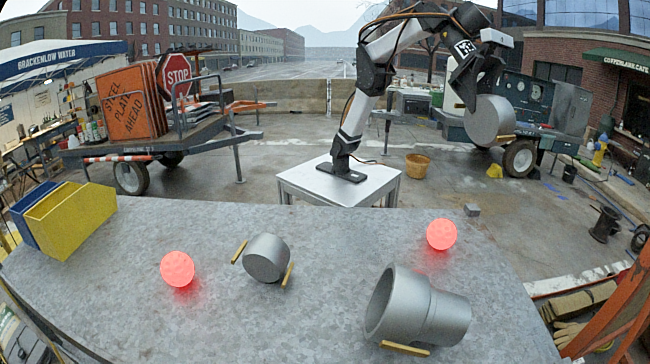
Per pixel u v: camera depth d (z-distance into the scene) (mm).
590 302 581
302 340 330
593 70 4454
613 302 316
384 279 360
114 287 368
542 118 2742
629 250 1407
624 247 1465
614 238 1616
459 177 2875
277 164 3163
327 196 794
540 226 1945
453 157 3462
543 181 2817
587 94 2173
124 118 1989
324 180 890
